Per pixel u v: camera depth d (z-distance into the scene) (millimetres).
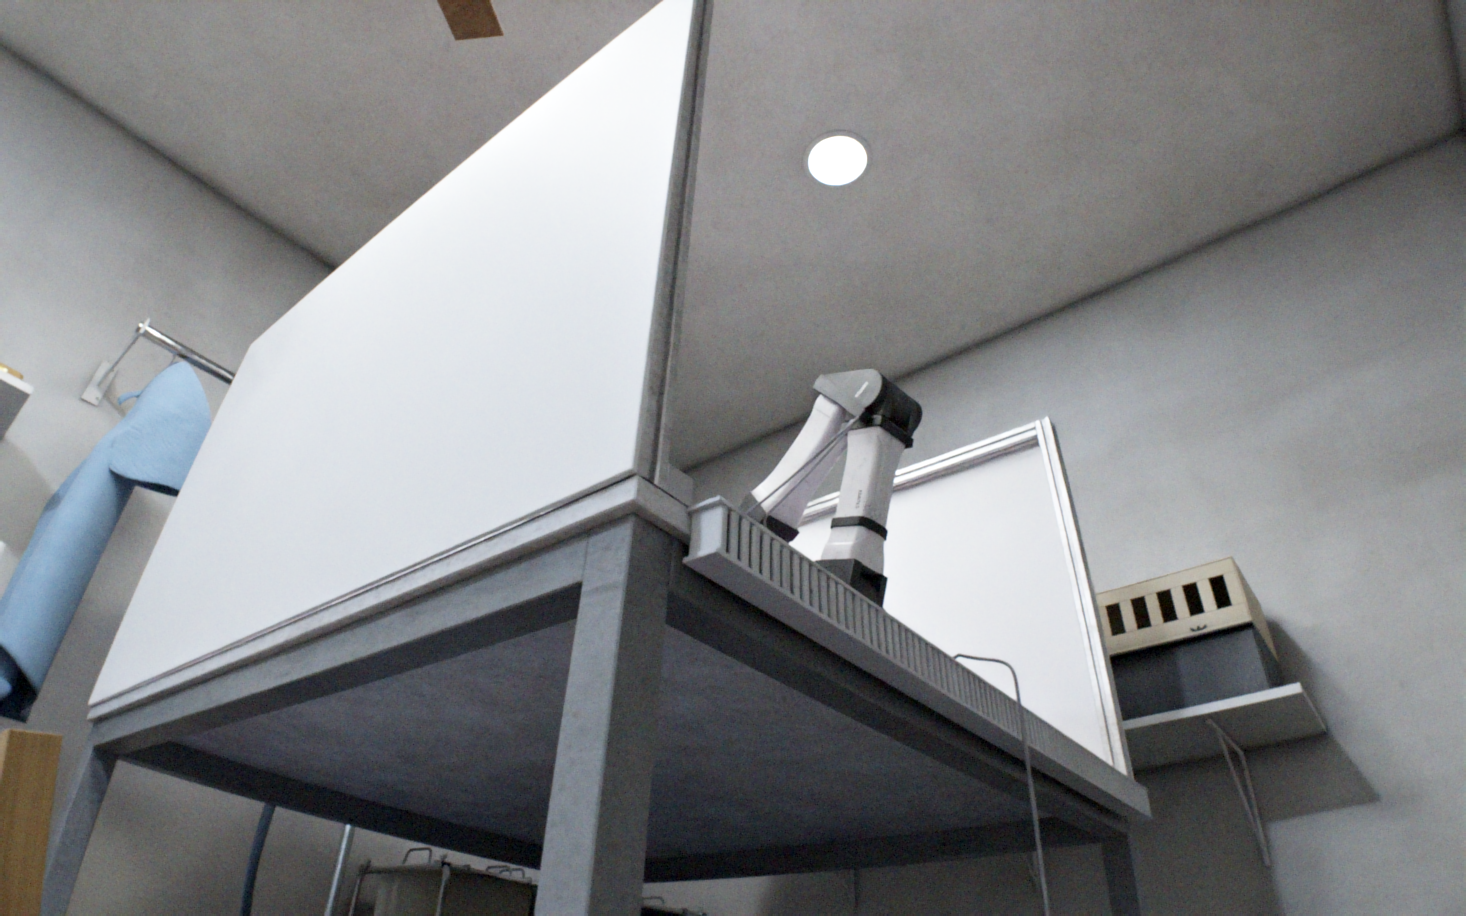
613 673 494
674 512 579
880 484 1029
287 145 2265
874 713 747
